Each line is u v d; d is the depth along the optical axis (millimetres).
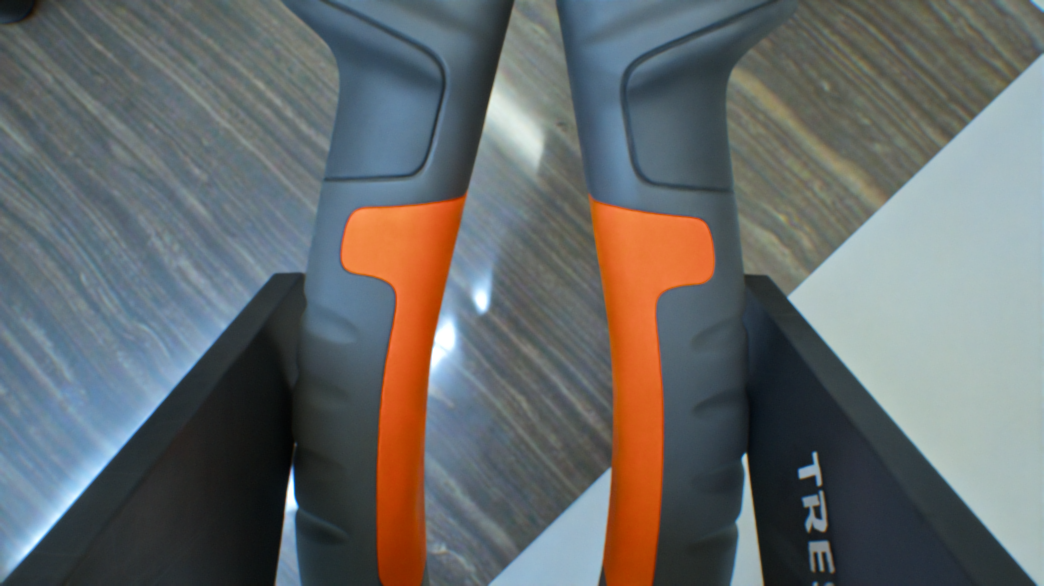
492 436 195
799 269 188
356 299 91
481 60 84
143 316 206
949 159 187
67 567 54
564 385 194
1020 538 184
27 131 210
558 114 195
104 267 207
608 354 193
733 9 79
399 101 84
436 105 84
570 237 194
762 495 98
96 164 208
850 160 187
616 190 88
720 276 92
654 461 98
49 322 209
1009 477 185
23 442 209
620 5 81
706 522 101
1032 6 183
